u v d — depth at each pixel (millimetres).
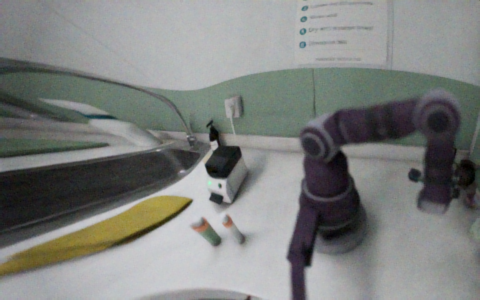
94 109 676
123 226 369
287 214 489
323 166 323
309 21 498
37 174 595
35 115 486
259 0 442
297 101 657
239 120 722
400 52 537
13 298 313
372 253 400
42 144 744
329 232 370
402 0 427
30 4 575
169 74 623
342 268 363
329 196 347
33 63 490
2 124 882
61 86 731
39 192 598
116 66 641
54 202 610
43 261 340
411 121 229
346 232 400
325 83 614
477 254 344
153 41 559
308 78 609
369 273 352
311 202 347
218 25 493
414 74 565
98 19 557
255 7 455
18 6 585
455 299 259
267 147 762
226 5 459
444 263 351
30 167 612
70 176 616
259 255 358
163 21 517
